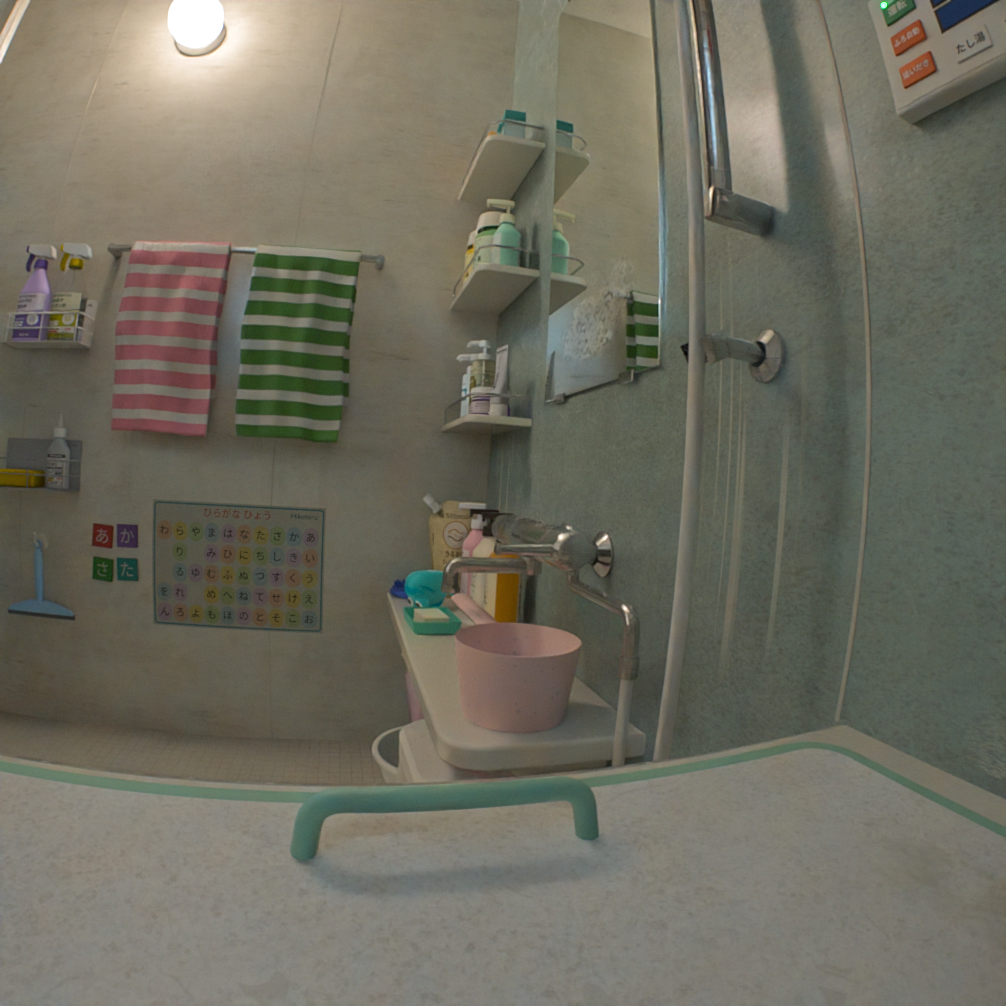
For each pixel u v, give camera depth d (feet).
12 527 3.714
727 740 1.589
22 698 3.745
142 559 4.020
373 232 4.366
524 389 3.846
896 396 1.088
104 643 3.947
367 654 4.492
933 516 0.986
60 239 3.699
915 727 0.964
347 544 4.425
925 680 0.961
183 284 3.817
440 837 0.661
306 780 3.729
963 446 0.917
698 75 1.458
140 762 3.523
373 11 4.228
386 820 0.689
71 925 0.375
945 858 0.526
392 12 4.273
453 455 4.604
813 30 1.187
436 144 4.452
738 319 1.662
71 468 3.831
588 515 2.736
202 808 0.646
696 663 1.797
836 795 0.739
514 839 0.666
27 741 3.356
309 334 4.060
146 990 0.330
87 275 3.790
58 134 3.595
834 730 1.133
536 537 2.416
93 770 0.768
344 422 4.383
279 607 4.304
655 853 0.633
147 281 3.751
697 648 1.801
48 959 0.321
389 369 4.451
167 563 4.070
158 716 4.071
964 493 0.913
